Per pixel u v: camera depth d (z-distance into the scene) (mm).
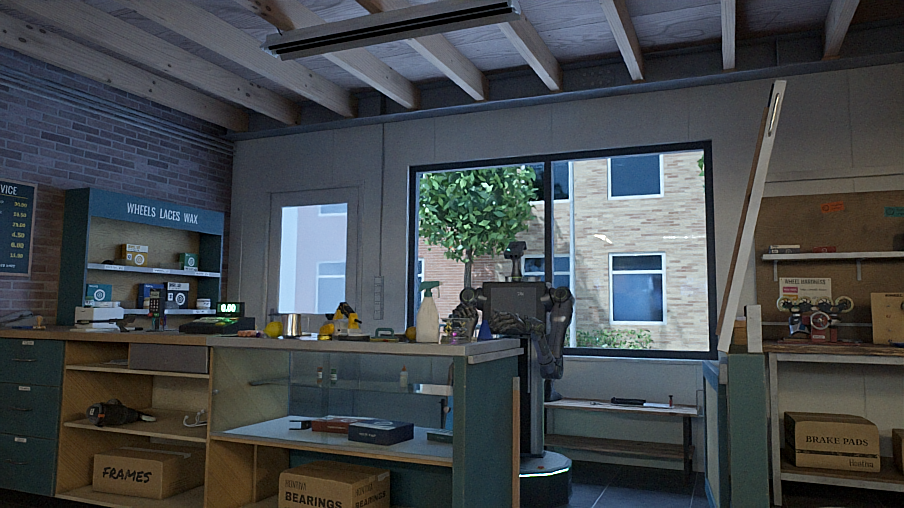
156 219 4967
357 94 5417
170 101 5134
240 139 6081
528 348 3648
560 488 3334
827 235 4104
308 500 2840
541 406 3620
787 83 4303
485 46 4428
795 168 4236
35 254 4363
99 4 3845
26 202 4294
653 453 4031
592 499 3649
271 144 5982
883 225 3988
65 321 4422
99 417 3111
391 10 3480
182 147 5575
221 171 6000
